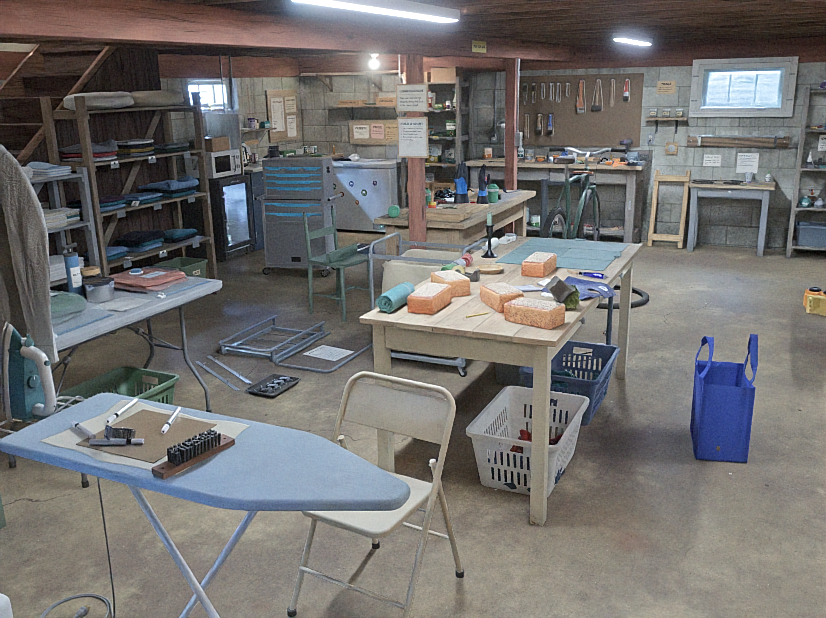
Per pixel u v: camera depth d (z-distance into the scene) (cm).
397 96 507.1
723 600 271.7
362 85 959.6
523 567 292.7
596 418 418.8
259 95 925.5
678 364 493.9
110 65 606.3
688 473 358.7
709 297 640.2
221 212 793.4
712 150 807.5
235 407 444.4
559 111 861.8
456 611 269.4
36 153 554.6
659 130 824.5
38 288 225.5
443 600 275.2
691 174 822.4
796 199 751.6
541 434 308.2
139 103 597.4
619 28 543.2
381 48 445.7
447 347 316.9
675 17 453.3
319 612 270.5
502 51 628.0
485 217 570.4
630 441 391.5
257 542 312.8
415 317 324.1
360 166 917.2
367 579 287.9
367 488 176.8
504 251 444.0
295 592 269.7
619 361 469.7
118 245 632.4
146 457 193.4
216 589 284.2
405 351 497.6
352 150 989.4
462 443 393.7
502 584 283.1
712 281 689.3
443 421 260.4
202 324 600.7
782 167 783.6
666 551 300.4
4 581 291.8
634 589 278.6
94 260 561.0
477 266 401.1
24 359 218.6
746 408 359.1
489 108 898.6
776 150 781.9
